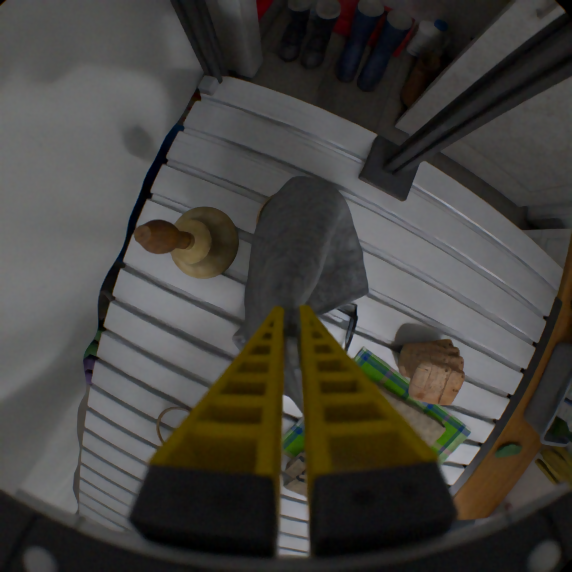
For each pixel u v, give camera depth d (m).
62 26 0.097
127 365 0.362
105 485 0.392
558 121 0.512
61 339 0.276
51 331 0.258
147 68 0.209
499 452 0.815
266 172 0.332
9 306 0.183
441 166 1.184
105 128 0.213
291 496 0.385
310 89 1.151
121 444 0.379
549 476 0.673
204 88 0.302
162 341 0.357
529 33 0.308
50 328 0.257
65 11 0.088
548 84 0.076
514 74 0.088
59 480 0.322
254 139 0.327
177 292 0.362
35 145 0.145
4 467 0.184
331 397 0.063
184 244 0.257
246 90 0.319
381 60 1.010
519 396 0.368
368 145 0.326
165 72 0.239
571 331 0.784
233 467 0.056
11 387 0.199
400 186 0.320
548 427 0.651
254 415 0.063
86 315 0.328
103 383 0.366
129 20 0.146
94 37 0.129
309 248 0.170
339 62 1.062
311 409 0.059
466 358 0.357
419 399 0.281
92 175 0.231
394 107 1.154
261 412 0.062
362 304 0.349
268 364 0.081
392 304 0.361
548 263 0.339
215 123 0.325
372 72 1.039
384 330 0.353
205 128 0.325
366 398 0.062
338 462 0.055
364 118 1.165
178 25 0.207
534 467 0.834
